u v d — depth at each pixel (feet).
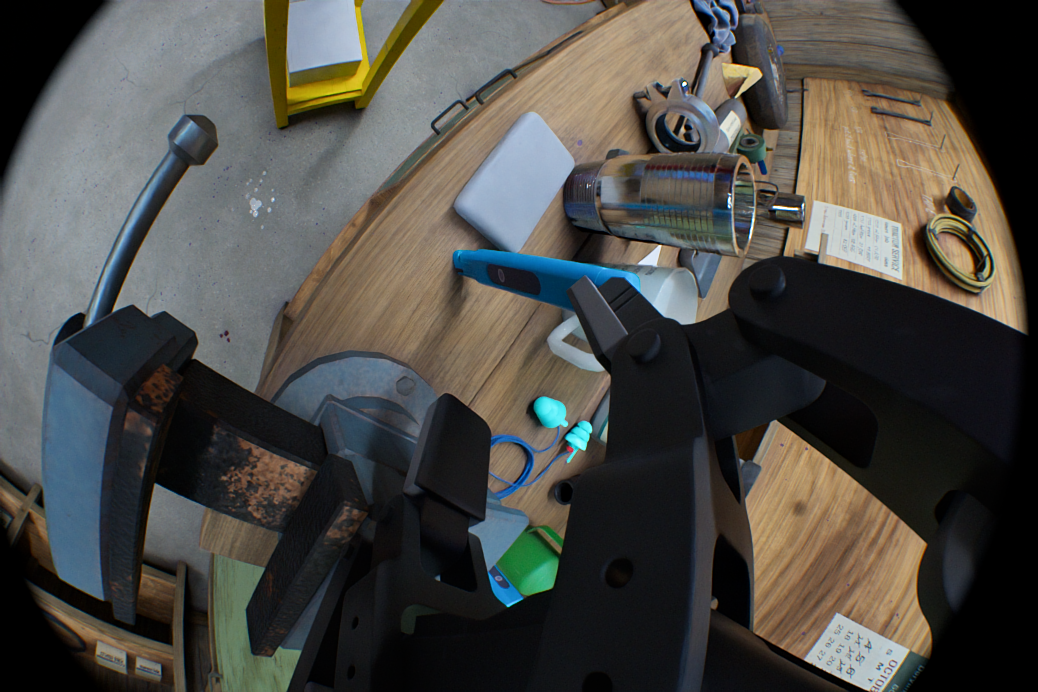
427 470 0.243
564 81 0.747
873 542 0.710
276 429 0.399
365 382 0.670
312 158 2.554
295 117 2.269
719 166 0.500
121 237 0.190
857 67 1.391
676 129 1.122
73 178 0.854
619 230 0.796
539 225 0.876
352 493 0.264
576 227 0.947
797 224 1.472
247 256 2.509
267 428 0.382
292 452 0.384
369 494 0.296
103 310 0.196
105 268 0.185
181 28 0.967
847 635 0.526
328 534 0.240
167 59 1.072
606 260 1.090
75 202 0.975
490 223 0.719
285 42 0.962
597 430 1.299
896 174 1.130
